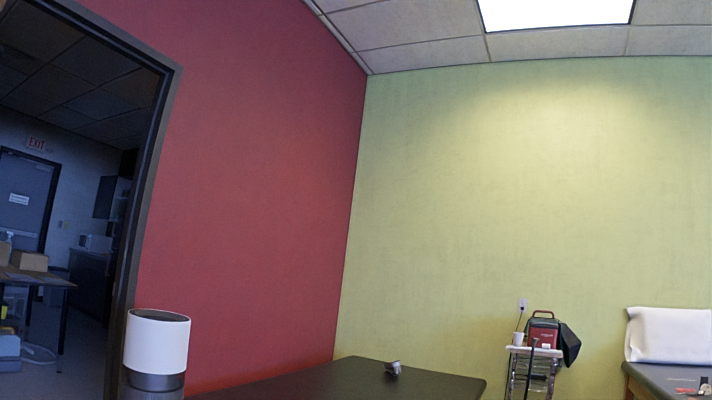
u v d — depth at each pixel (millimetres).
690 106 2404
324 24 3096
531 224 2868
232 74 2203
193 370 1961
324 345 3258
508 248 2914
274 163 2611
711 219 2198
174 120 1846
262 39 2425
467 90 3364
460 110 3356
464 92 3374
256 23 2358
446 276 3099
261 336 2505
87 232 5416
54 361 2611
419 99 3572
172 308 1854
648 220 2438
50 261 4833
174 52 1805
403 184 3461
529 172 2959
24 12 2116
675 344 2020
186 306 1939
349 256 3551
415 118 3549
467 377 2741
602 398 2314
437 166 3347
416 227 3315
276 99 2599
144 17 1615
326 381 2320
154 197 1758
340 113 3418
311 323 3068
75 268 4931
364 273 3444
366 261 3461
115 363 1555
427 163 3397
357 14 2904
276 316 2656
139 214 1670
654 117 2540
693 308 2145
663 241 2353
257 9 2354
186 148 1929
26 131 4440
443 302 3061
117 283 1629
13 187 4425
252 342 2421
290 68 2724
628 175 2573
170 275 1849
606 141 2703
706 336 1947
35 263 2855
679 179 2370
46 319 3863
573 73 2929
